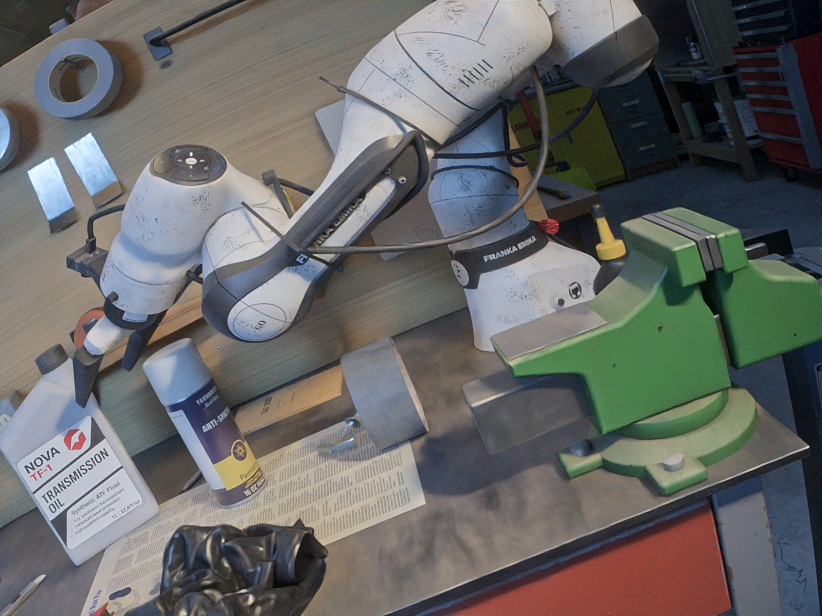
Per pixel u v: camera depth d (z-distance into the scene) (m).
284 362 1.273
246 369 1.272
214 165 0.668
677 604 0.753
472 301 1.039
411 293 1.231
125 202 1.094
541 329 0.682
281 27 0.967
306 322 1.241
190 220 0.689
